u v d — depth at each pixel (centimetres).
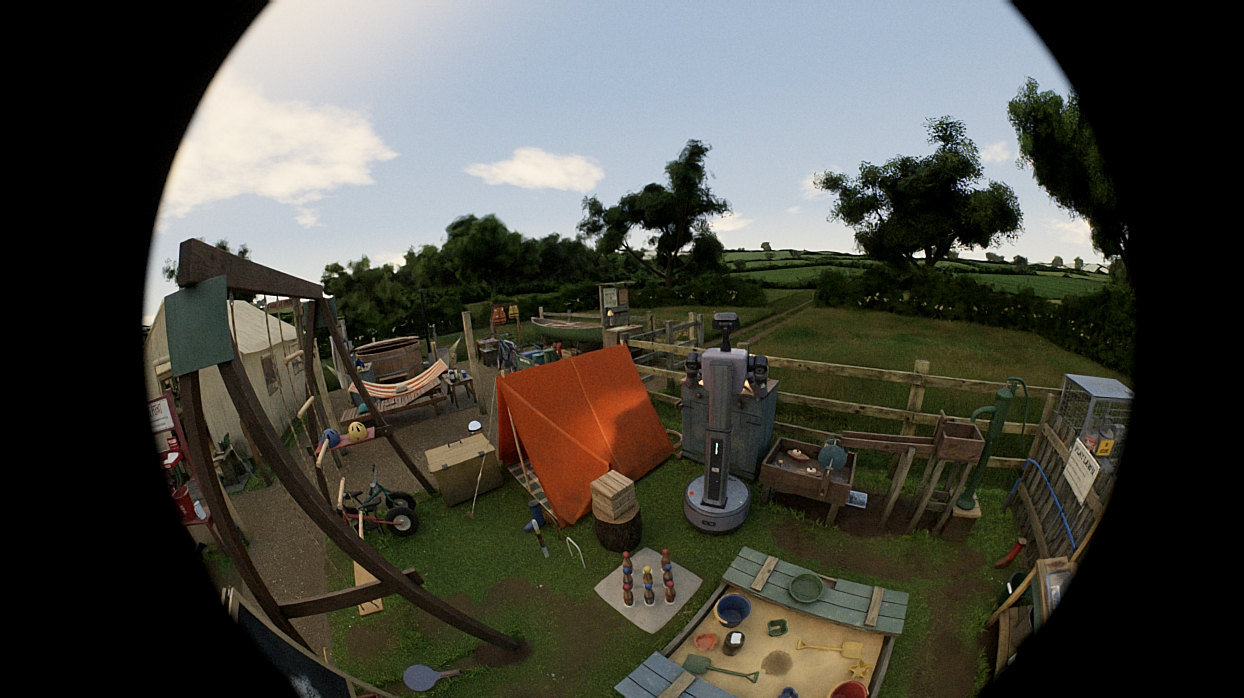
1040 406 126.2
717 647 82.0
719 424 169.6
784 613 93.0
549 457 204.0
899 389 304.6
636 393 293.6
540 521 191.3
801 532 162.9
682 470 264.9
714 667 70.1
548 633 101.0
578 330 674.8
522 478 254.9
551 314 908.8
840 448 168.0
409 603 93.6
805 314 1021.8
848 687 34.4
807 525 168.2
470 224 2191.9
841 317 921.7
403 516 154.2
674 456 290.7
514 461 282.6
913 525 118.8
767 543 161.1
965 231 736.2
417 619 84.3
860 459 218.2
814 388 357.6
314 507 39.1
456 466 205.4
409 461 196.6
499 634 84.4
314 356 212.3
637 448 263.5
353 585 83.7
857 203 1242.3
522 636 94.6
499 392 221.0
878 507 160.4
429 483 212.2
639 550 170.3
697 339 540.5
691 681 58.8
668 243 1982.1
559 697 60.6
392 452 270.8
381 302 1126.6
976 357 373.3
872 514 156.0
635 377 301.7
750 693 52.4
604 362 285.2
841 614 73.1
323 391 221.5
